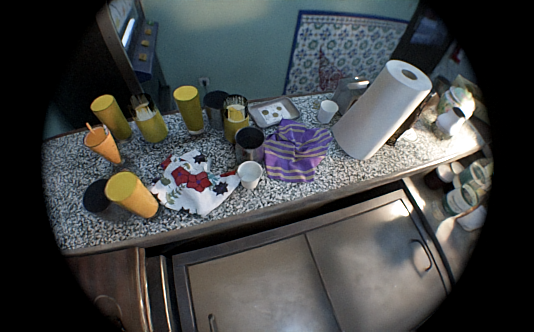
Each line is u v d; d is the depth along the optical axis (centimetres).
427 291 60.6
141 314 35.7
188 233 46.0
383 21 170.3
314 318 56.8
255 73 185.5
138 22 99.7
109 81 81.6
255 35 154.3
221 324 53.9
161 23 125.5
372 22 169.1
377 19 167.2
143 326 34.5
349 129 58.1
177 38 138.1
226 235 100.8
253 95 207.5
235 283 60.6
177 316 55.7
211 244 109.7
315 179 56.5
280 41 164.8
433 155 66.4
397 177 60.9
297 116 68.1
